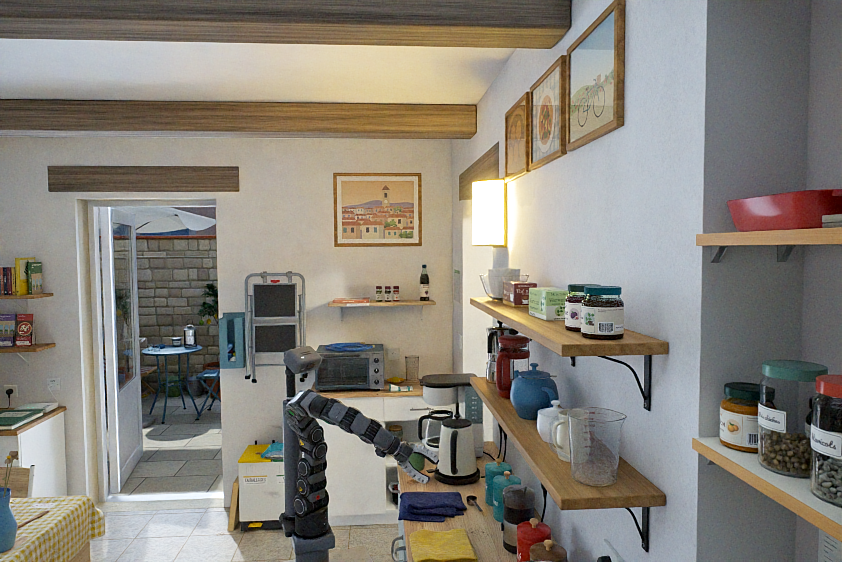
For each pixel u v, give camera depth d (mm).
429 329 4121
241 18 1528
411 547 1728
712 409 992
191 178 3926
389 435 1425
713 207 973
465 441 2228
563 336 1163
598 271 1428
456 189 3865
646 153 1170
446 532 1817
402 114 3033
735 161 971
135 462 4821
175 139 3919
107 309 4204
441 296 4115
